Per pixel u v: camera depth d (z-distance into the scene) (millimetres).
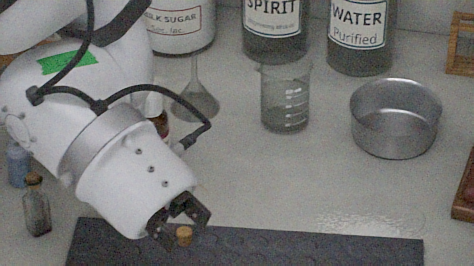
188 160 1320
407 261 1206
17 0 934
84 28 1025
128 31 1006
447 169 1311
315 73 1432
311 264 1203
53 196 1279
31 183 1202
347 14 1381
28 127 987
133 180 969
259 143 1341
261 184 1293
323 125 1363
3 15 936
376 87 1361
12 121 997
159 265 1202
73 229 1244
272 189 1287
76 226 1241
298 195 1281
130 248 1218
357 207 1268
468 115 1376
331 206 1269
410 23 1486
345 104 1390
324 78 1425
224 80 1422
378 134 1300
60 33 1032
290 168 1311
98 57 1006
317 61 1448
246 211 1263
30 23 946
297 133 1353
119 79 1010
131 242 1224
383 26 1390
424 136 1307
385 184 1293
